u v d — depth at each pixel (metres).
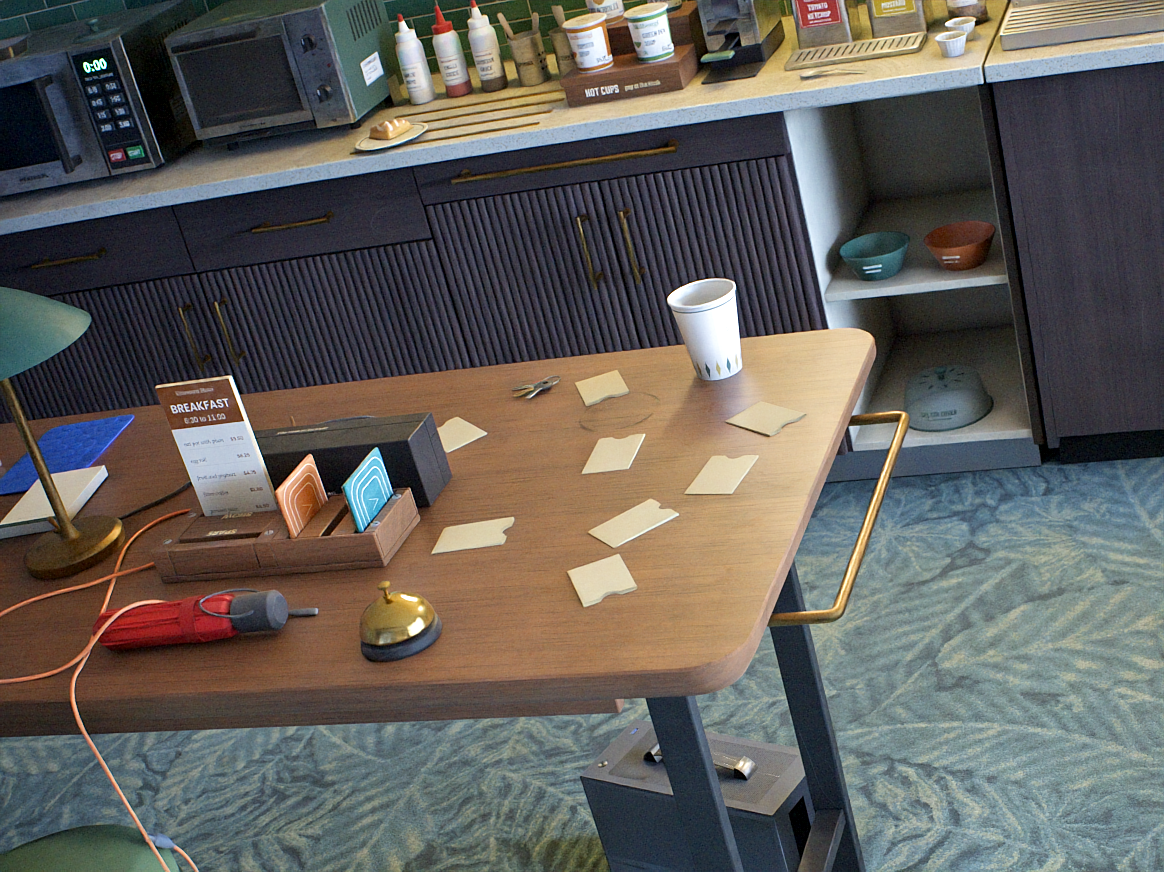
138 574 2.218
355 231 3.876
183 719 2.107
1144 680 3.164
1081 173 3.474
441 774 3.361
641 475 2.160
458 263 3.869
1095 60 3.308
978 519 3.772
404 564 2.088
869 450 3.982
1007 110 3.440
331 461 2.201
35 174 4.072
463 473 2.271
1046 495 3.801
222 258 3.981
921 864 2.864
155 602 2.038
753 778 2.754
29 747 3.766
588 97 3.696
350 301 3.974
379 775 3.400
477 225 3.807
